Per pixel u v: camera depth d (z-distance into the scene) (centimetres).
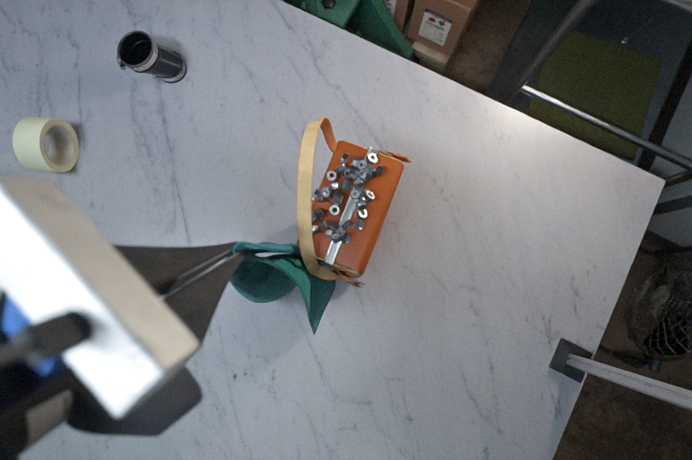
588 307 76.7
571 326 76.1
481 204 80.0
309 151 42.9
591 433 142.4
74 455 73.0
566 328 76.0
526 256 78.3
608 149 139.9
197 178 81.3
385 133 82.6
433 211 79.9
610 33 147.5
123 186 81.1
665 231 140.1
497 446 72.8
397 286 77.5
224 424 73.7
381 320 76.5
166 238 79.3
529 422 73.4
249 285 42.5
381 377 74.8
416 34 147.7
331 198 49.7
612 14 148.7
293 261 45.3
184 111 83.6
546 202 80.0
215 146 82.4
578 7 75.6
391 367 75.1
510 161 81.4
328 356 75.5
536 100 143.0
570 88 143.6
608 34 147.4
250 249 34.0
